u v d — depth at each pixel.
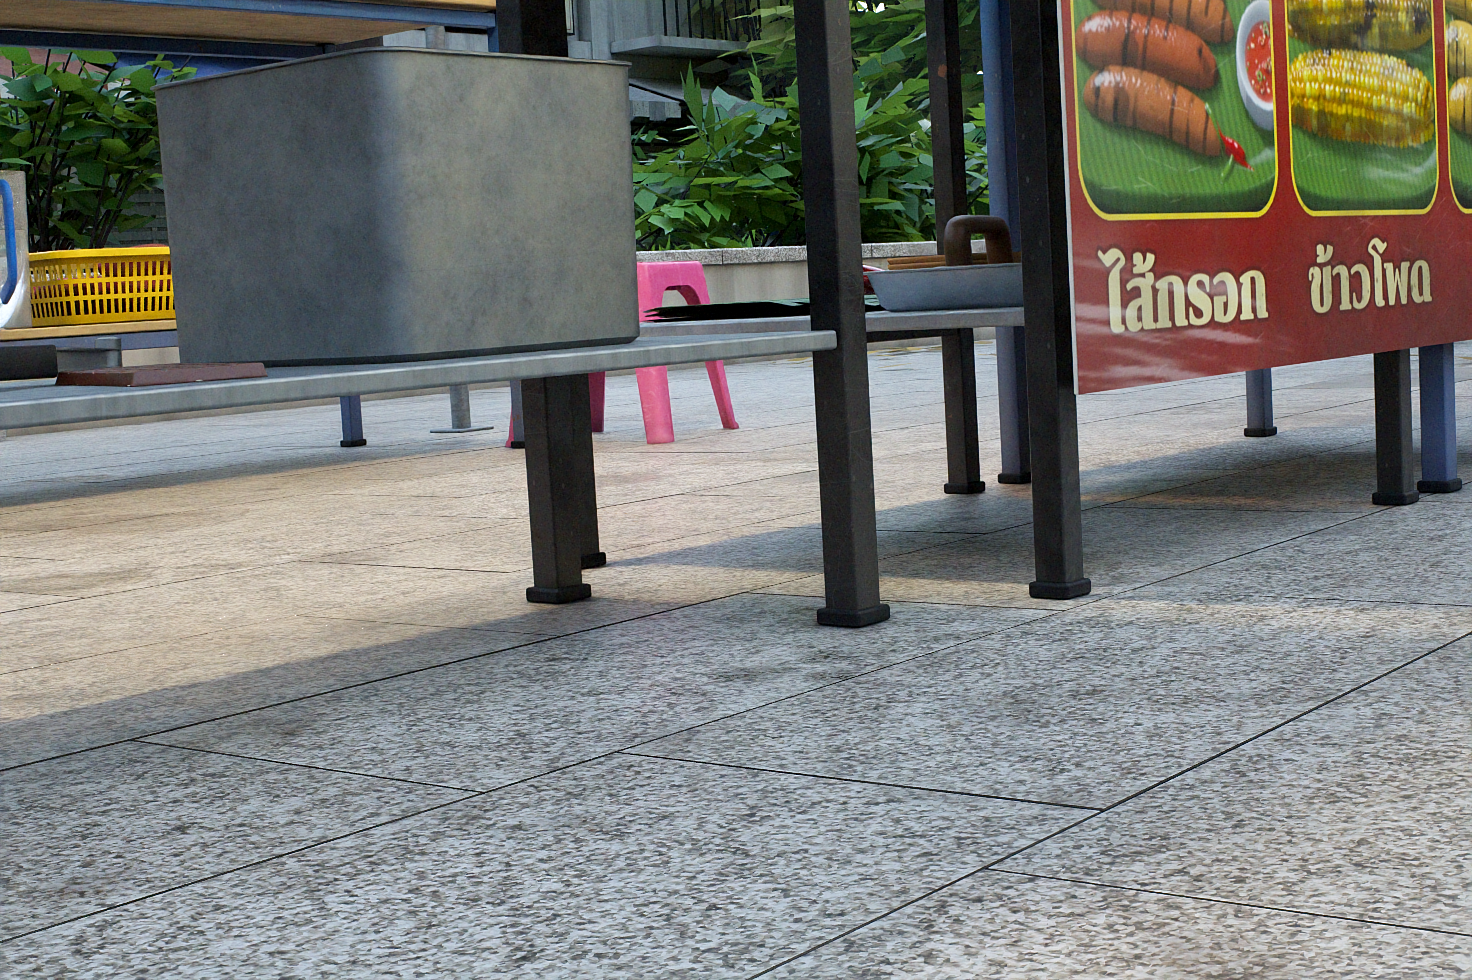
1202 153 1.693
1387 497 2.064
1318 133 1.851
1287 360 1.813
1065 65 1.536
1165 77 1.646
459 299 1.308
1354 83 1.906
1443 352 2.128
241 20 3.430
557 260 1.375
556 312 1.376
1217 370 1.718
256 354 1.356
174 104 1.378
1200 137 1.690
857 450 1.516
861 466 1.520
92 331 2.924
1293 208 1.817
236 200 1.350
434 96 1.287
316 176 1.298
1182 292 1.672
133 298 3.127
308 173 1.303
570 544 1.730
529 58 1.347
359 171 1.273
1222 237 1.721
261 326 1.349
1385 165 1.959
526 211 1.352
